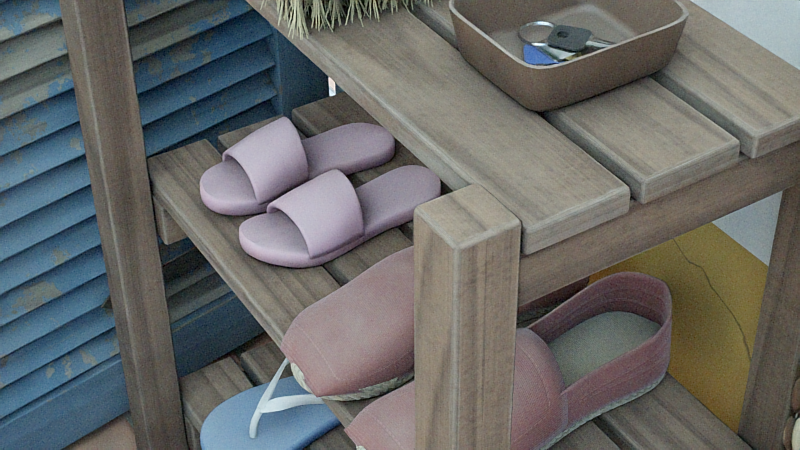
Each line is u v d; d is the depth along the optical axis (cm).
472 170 75.4
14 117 126.6
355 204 114.3
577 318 106.5
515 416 95.9
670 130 78.1
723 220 101.2
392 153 125.2
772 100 80.1
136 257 126.6
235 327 156.7
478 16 83.8
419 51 84.5
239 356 159.5
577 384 98.3
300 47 87.4
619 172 76.2
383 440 95.9
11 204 129.9
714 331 106.6
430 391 77.3
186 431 141.8
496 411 77.6
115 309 132.4
